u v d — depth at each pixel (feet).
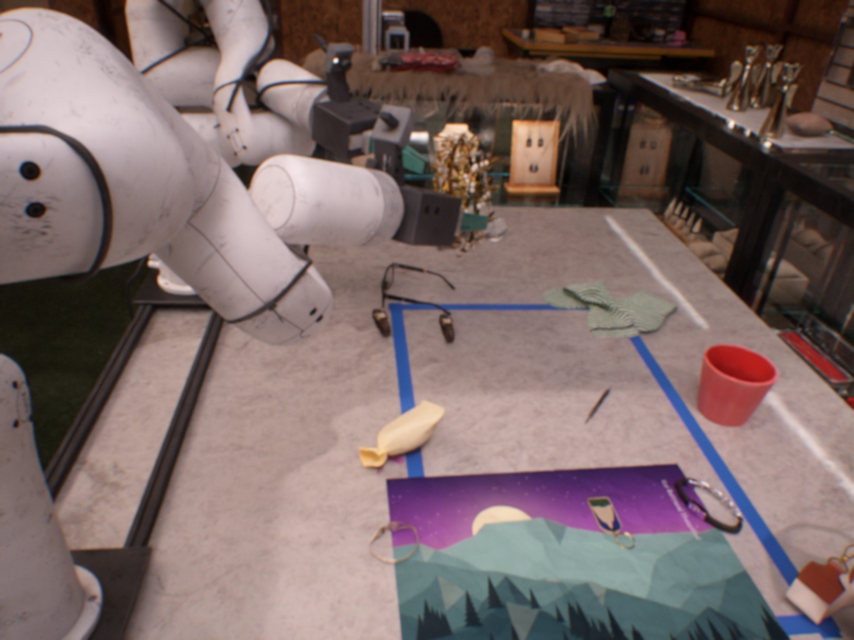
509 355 3.811
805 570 2.356
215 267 1.573
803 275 5.502
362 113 2.997
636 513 2.807
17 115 1.027
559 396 3.497
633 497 2.887
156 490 2.685
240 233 1.568
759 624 2.380
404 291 4.412
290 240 1.822
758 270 4.883
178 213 1.151
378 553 2.557
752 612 2.421
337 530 2.643
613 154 7.908
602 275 4.789
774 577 2.565
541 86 6.836
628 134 7.799
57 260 1.048
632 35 13.078
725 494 2.938
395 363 3.677
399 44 9.313
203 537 2.578
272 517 2.683
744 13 12.502
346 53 2.955
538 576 2.504
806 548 2.698
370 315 4.115
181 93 3.618
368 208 1.948
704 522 2.785
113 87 1.074
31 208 0.944
